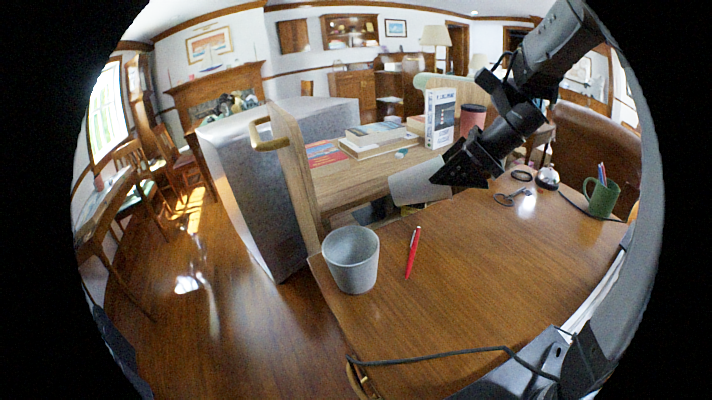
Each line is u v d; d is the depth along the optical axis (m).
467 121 0.717
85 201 0.904
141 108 2.070
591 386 0.071
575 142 1.205
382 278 0.396
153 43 2.331
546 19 0.153
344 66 4.583
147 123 2.221
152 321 0.980
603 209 0.420
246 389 0.783
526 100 0.290
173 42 2.389
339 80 4.249
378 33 4.277
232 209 1.160
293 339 1.016
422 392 0.235
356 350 0.293
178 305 1.142
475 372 0.245
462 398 0.195
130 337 0.839
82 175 0.839
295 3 3.377
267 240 1.089
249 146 0.868
